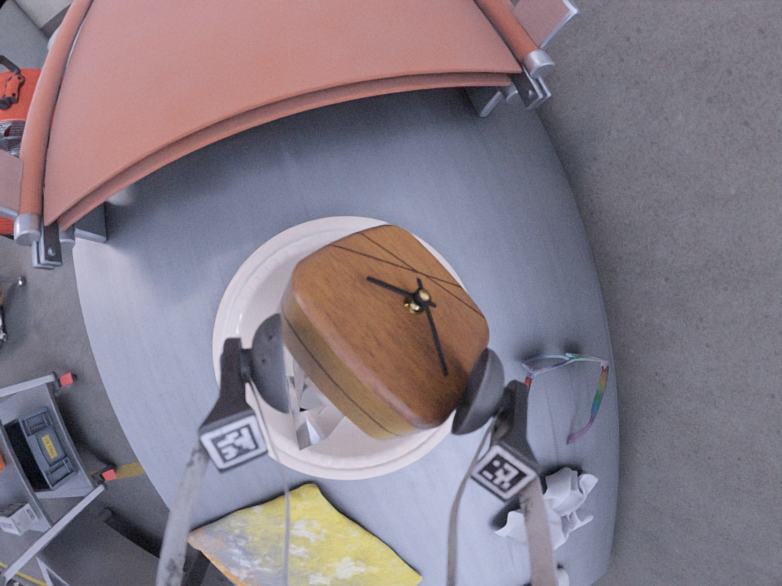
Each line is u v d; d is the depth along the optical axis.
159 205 0.245
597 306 0.364
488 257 0.324
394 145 0.302
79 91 0.118
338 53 0.176
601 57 0.230
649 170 0.253
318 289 0.115
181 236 0.253
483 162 0.325
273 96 0.166
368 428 0.125
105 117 0.132
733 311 0.189
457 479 0.316
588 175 0.353
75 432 0.690
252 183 0.270
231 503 0.257
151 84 0.142
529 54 0.196
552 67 0.198
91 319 0.222
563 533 0.300
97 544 0.460
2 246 0.544
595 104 0.282
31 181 0.099
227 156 0.263
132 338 0.237
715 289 0.210
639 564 0.346
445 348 0.138
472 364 0.143
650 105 0.208
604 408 0.371
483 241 0.323
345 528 0.268
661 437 0.324
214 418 0.068
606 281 0.393
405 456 0.244
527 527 0.072
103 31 0.114
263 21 0.161
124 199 0.233
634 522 0.383
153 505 0.776
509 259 0.330
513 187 0.334
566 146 0.368
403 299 0.140
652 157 0.241
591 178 0.350
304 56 0.170
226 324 0.214
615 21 0.178
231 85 0.159
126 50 0.129
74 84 0.114
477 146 0.324
